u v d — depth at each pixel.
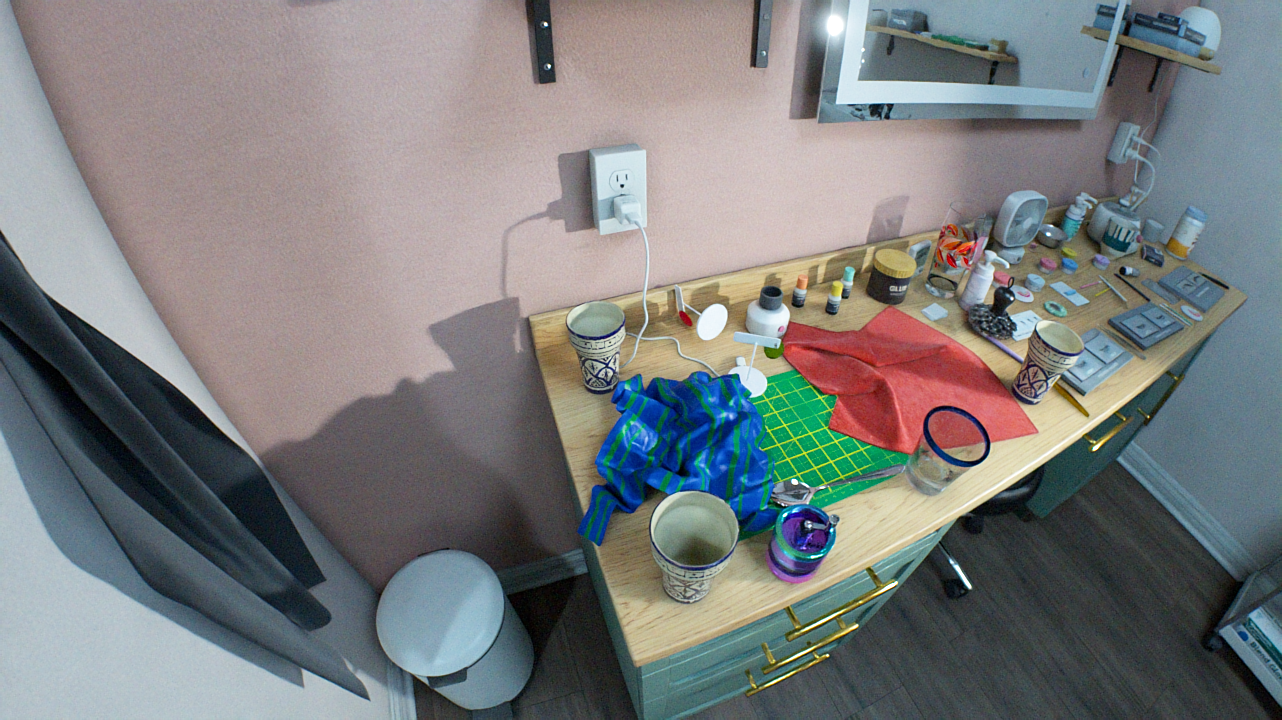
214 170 0.480
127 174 0.435
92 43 0.346
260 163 0.499
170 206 0.478
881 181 0.850
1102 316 0.830
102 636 0.311
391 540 0.974
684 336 0.810
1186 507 1.177
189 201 0.485
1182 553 1.102
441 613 0.812
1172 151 1.091
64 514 0.316
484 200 0.633
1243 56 0.810
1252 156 0.866
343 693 0.739
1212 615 0.926
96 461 0.363
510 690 0.953
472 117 0.565
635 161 0.635
